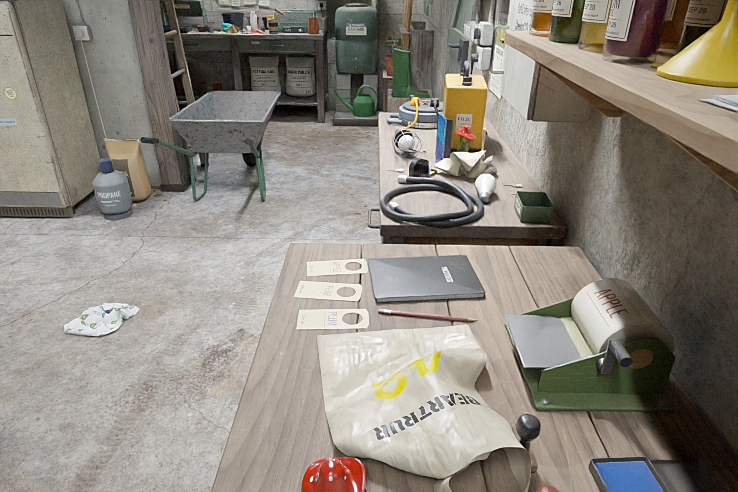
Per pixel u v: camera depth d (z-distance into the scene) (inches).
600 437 27.16
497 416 26.17
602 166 42.53
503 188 58.03
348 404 28.39
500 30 77.18
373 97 212.61
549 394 29.40
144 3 122.43
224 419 71.43
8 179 121.93
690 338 30.48
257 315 92.98
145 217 129.25
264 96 152.54
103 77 132.10
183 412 72.50
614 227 40.26
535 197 52.77
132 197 135.30
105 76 131.98
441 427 24.69
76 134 128.82
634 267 37.10
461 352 30.09
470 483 24.53
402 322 35.73
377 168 162.76
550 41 31.68
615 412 28.57
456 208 53.02
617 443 26.69
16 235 119.98
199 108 141.73
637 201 36.81
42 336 87.19
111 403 73.89
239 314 93.21
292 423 27.69
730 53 19.40
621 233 39.11
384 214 51.56
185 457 65.82
